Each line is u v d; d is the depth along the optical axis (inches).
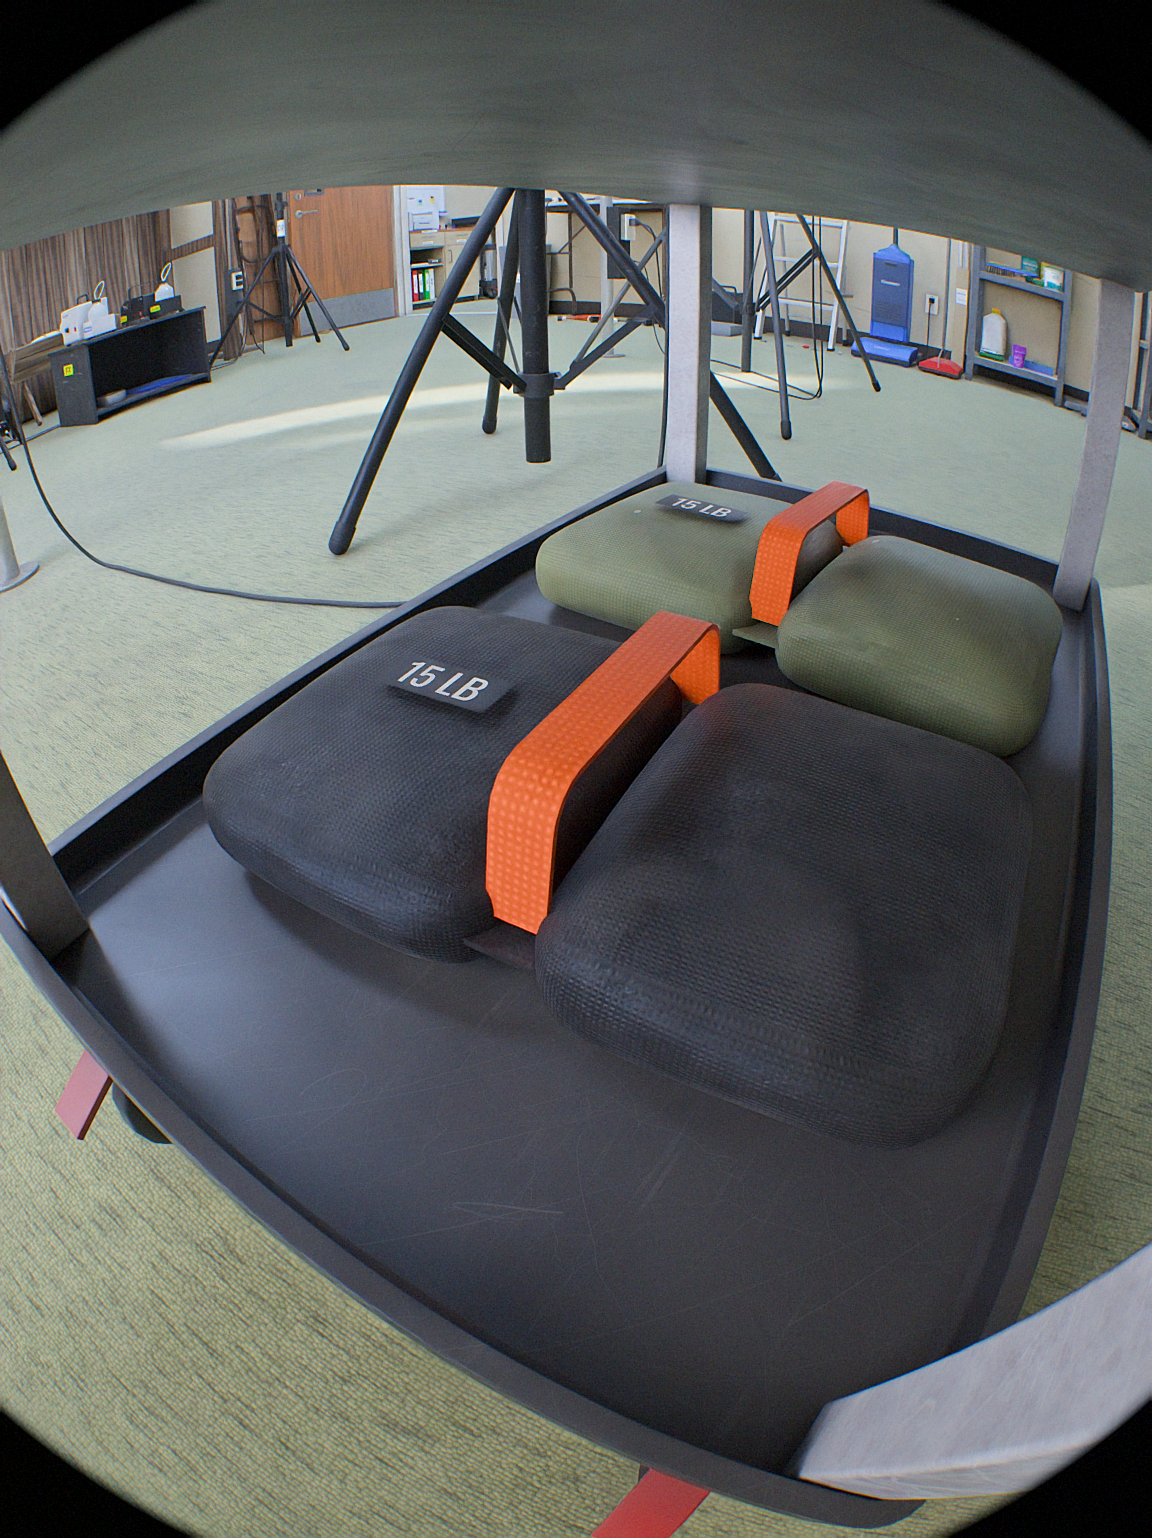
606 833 13.22
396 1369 12.67
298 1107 11.35
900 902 11.11
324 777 13.81
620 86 6.29
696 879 11.70
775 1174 10.38
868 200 15.34
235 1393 11.54
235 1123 11.00
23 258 117.19
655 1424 7.25
